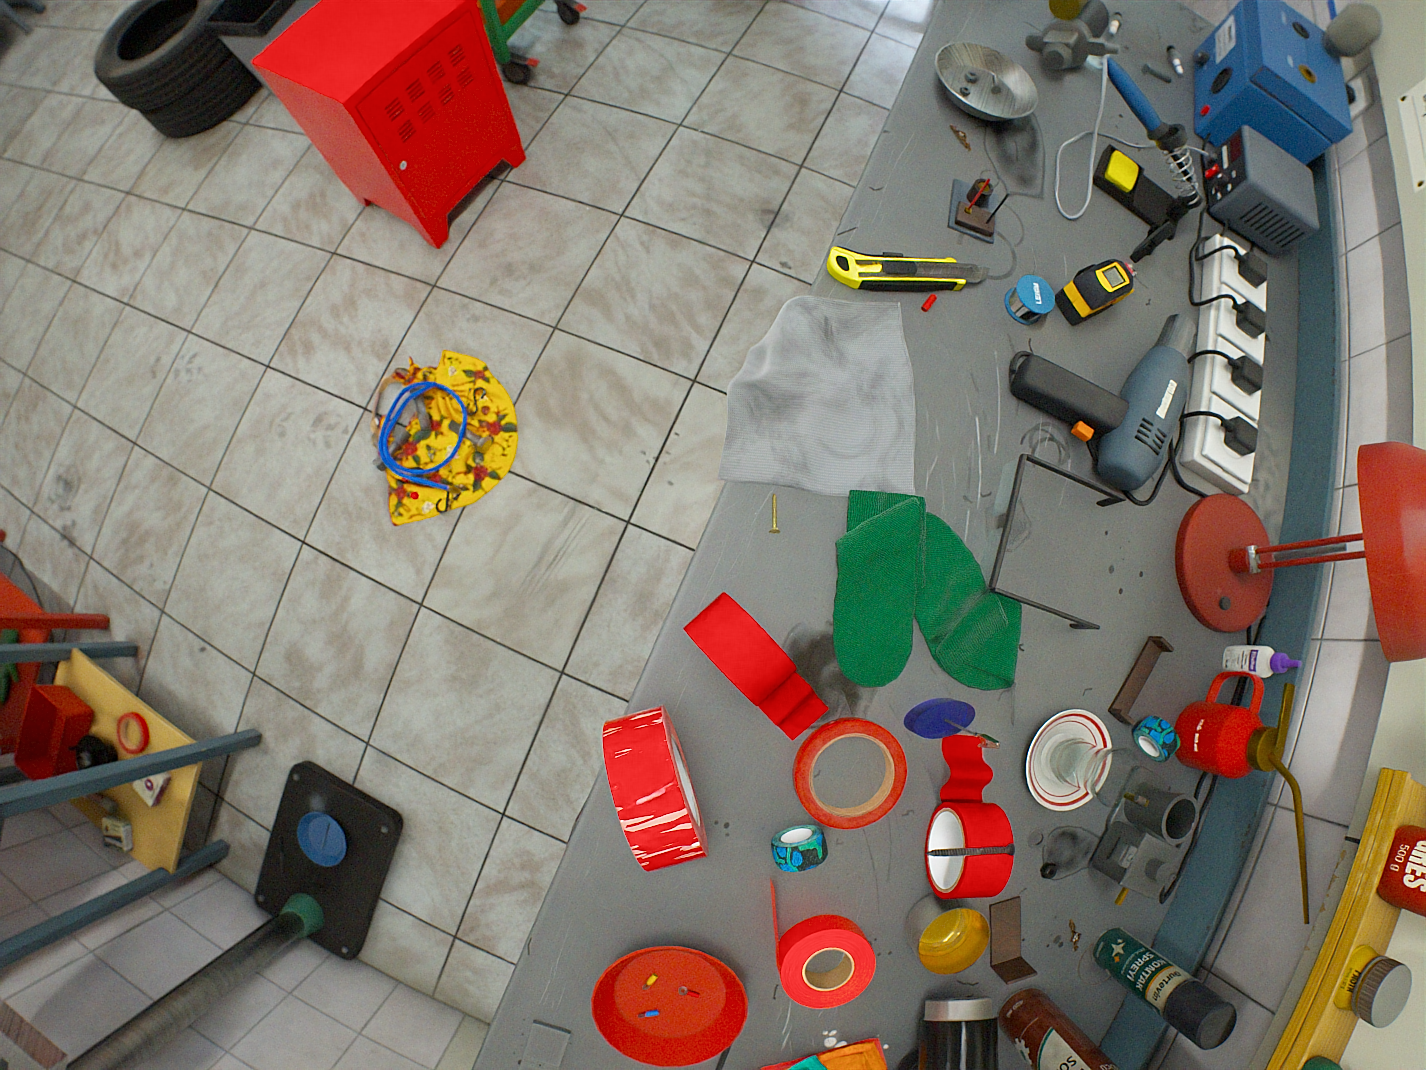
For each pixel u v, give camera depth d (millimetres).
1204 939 460
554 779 1359
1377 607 213
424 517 1417
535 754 1364
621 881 515
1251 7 546
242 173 1528
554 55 1620
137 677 1321
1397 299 476
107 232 1486
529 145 1569
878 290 595
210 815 1288
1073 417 561
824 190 1584
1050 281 612
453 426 1405
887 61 1673
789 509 565
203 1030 800
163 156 1532
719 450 1472
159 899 1041
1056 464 584
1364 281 531
